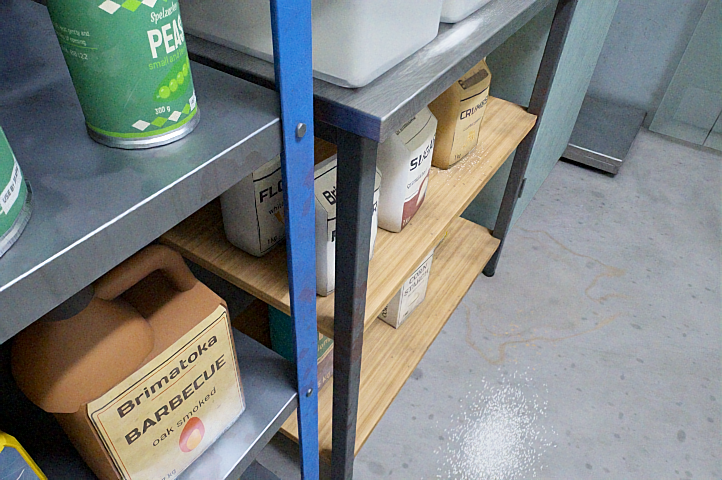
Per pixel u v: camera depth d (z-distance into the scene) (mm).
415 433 1130
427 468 1075
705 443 1145
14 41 460
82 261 287
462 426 1146
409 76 492
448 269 1302
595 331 1358
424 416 1160
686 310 1426
